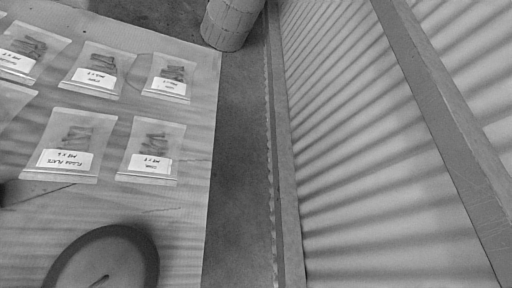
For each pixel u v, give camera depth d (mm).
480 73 638
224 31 1833
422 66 669
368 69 987
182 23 1970
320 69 1307
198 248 469
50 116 482
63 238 399
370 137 917
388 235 773
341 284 879
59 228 403
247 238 1327
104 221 432
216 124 1616
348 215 931
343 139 1047
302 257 1082
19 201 398
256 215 1412
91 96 535
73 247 351
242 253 1279
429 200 687
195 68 693
